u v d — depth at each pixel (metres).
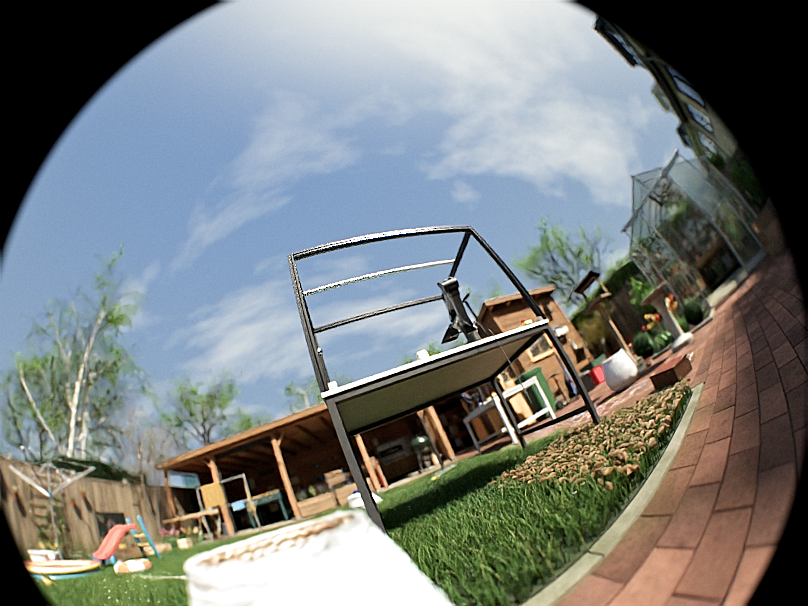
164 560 1.498
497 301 5.257
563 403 4.207
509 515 0.784
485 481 1.520
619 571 0.243
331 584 0.173
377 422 1.901
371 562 0.216
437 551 0.745
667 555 0.176
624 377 1.749
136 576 0.758
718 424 0.292
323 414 6.105
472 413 3.993
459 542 0.796
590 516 0.449
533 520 0.625
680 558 0.144
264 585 0.160
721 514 0.119
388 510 2.045
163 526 3.947
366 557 0.217
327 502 5.268
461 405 10.361
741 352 0.336
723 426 0.263
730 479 0.144
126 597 0.398
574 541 0.445
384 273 1.904
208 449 5.234
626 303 5.347
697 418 0.425
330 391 1.049
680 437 0.447
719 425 0.284
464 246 1.878
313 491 5.477
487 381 2.148
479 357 1.449
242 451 6.227
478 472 1.902
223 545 2.537
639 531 0.297
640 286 4.238
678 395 0.603
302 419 5.968
